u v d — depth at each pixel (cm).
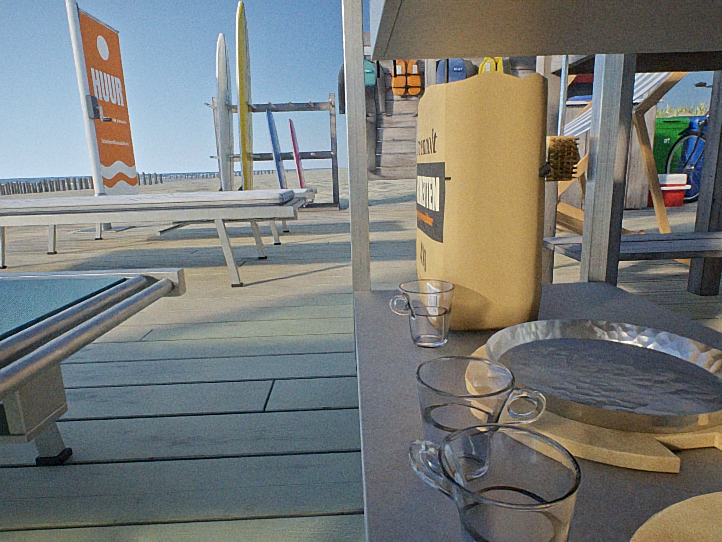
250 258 255.0
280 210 186.4
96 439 85.1
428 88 76.5
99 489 71.5
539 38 28.4
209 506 67.1
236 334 137.1
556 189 150.3
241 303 169.3
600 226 101.7
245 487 70.8
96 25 407.7
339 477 72.4
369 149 555.2
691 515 33.4
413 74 534.9
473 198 69.5
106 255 279.6
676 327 74.5
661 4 22.8
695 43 30.9
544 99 68.2
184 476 73.9
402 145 561.4
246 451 79.9
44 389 43.9
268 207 186.1
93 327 50.5
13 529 64.6
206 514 65.5
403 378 59.8
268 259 250.5
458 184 69.4
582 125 190.3
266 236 337.8
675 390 51.1
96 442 84.1
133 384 107.0
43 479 74.3
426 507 37.2
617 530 34.2
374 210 509.6
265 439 83.3
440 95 69.9
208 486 71.3
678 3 22.7
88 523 64.8
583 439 42.9
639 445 41.8
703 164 155.7
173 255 272.6
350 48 92.5
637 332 63.9
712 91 150.7
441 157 70.8
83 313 53.6
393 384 58.3
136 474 74.8
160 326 146.7
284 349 124.8
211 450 80.5
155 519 65.0
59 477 74.6
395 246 278.5
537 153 68.9
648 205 448.1
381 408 52.6
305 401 96.4
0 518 66.1
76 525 64.7
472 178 69.0
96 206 190.1
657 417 41.8
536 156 68.8
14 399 40.6
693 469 40.6
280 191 216.1
